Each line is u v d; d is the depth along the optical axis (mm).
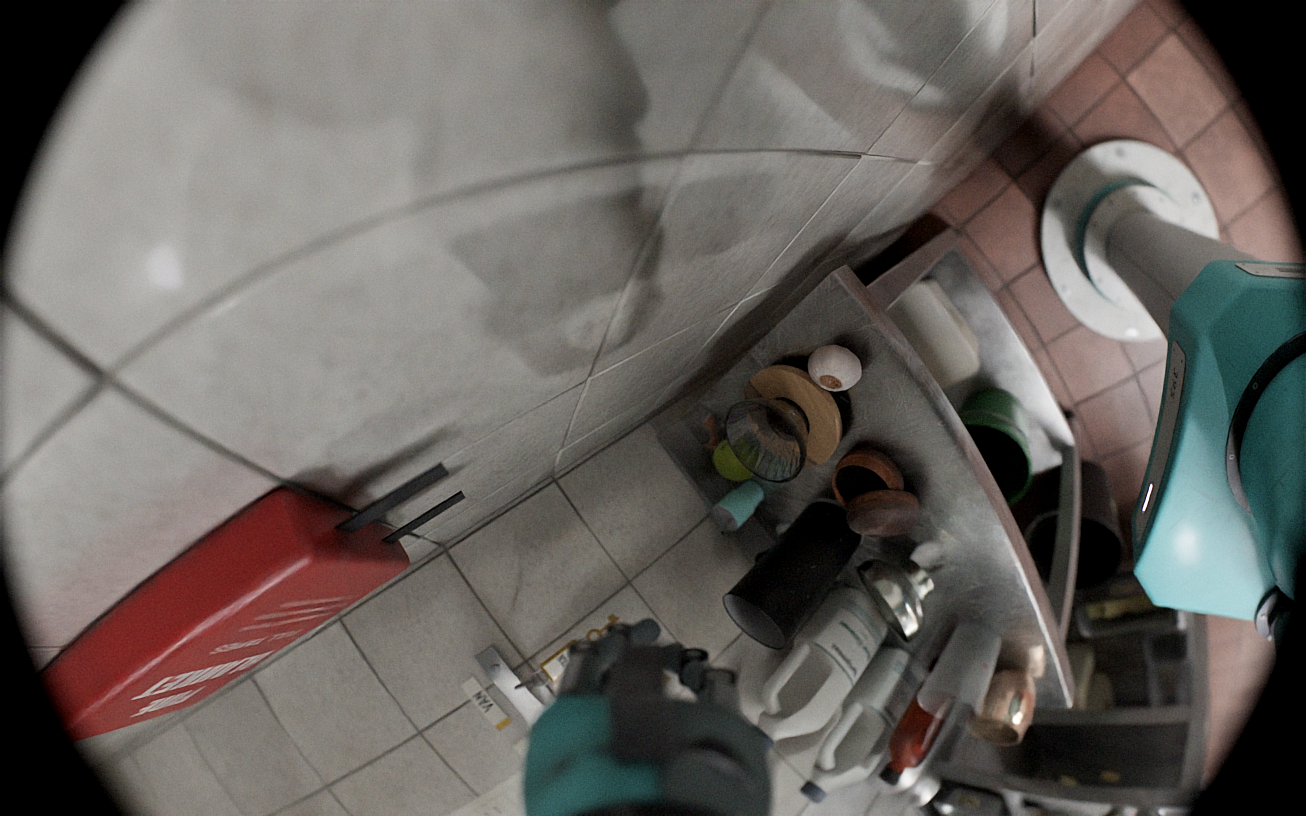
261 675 314
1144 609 459
